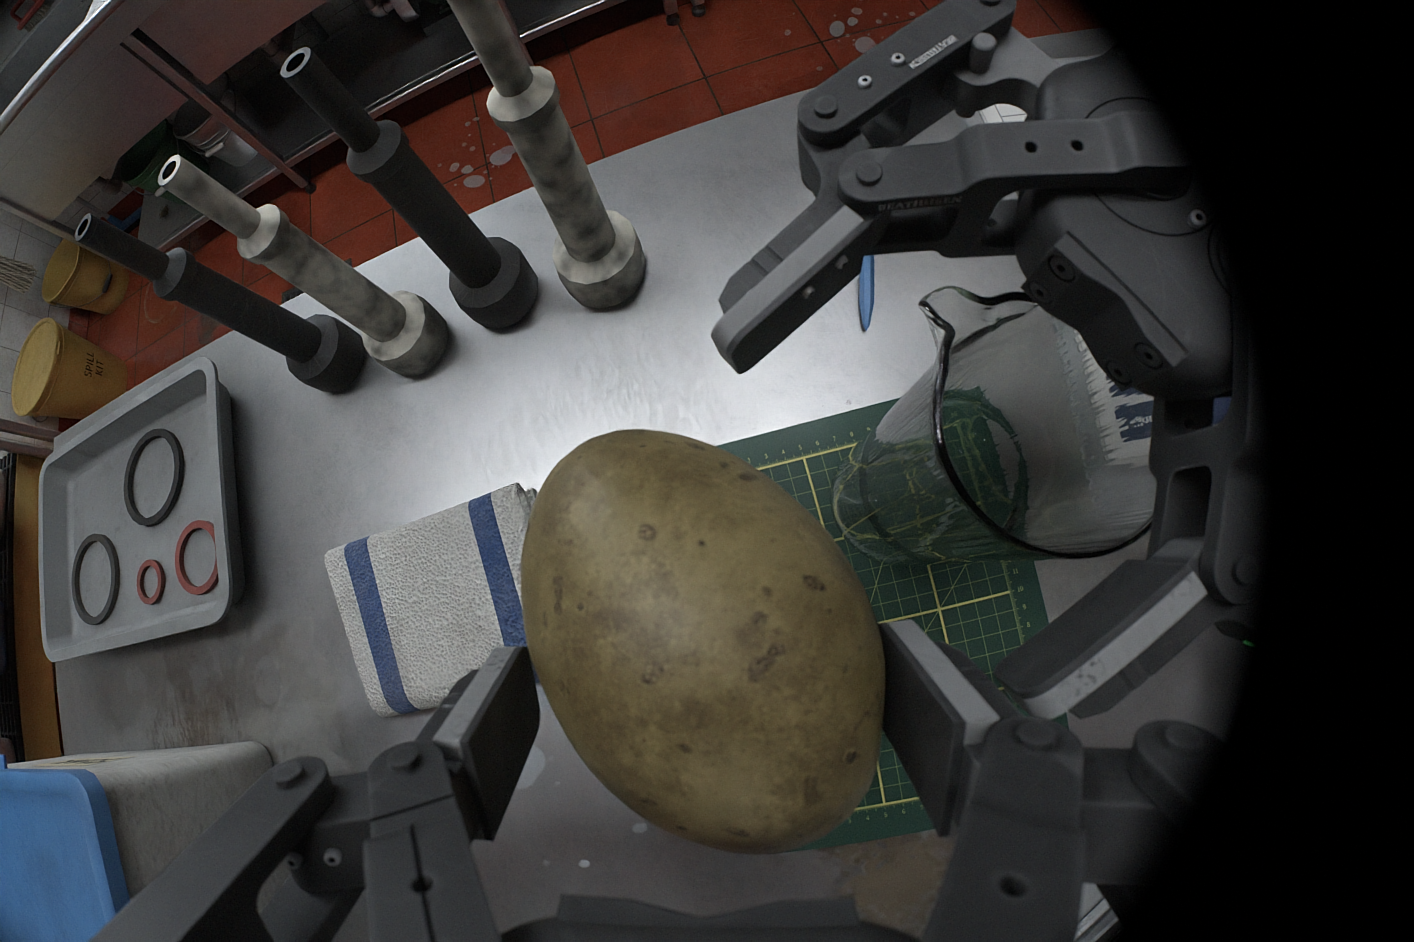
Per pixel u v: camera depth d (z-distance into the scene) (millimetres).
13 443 1479
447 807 68
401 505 387
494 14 167
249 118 1542
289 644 406
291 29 1405
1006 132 77
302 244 267
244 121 1527
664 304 340
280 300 1691
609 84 1378
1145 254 70
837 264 100
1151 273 70
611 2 1250
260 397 456
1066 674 74
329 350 383
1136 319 72
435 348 377
